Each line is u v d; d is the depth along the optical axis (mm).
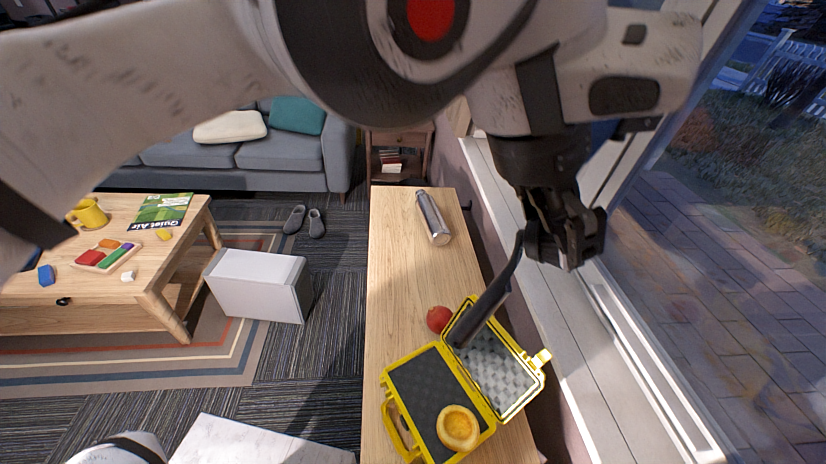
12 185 122
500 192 986
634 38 158
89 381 1274
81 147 149
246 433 709
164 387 1283
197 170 1969
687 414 469
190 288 1498
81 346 1375
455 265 947
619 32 165
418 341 750
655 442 487
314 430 1217
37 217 119
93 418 1183
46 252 1184
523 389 526
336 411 1274
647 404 530
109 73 152
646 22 167
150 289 1134
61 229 130
